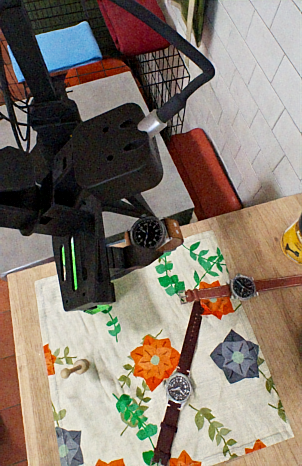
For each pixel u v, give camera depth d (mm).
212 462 395
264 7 614
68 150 257
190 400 423
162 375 436
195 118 1189
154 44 1055
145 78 1884
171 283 488
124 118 162
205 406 420
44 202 196
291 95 605
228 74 835
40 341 455
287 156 673
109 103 789
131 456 398
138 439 405
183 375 427
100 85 814
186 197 680
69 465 394
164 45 1066
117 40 1082
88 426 411
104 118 167
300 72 564
